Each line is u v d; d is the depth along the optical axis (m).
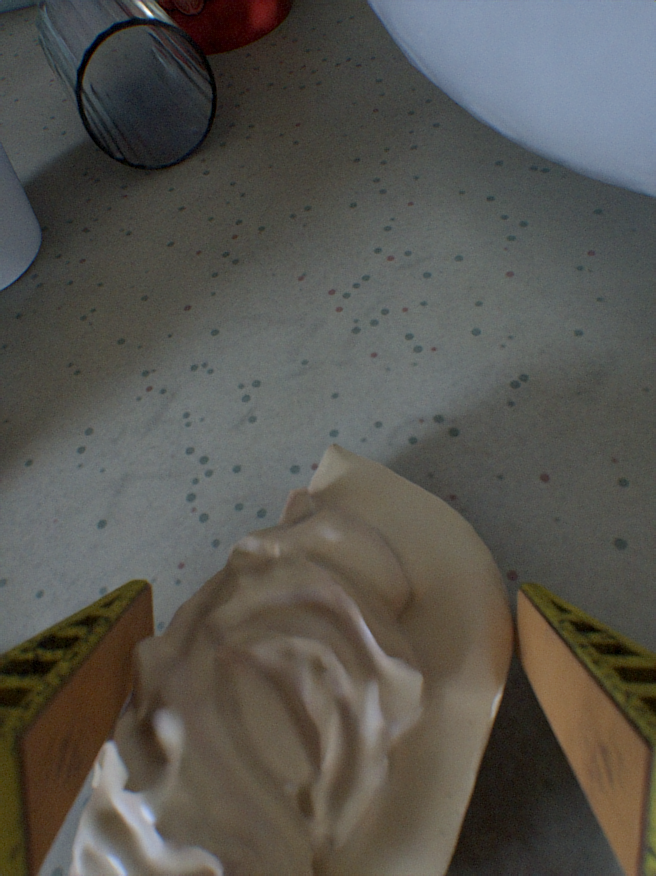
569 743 0.106
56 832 0.091
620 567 0.165
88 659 0.103
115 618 0.118
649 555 0.165
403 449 0.196
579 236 0.229
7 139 0.347
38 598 0.193
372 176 0.270
